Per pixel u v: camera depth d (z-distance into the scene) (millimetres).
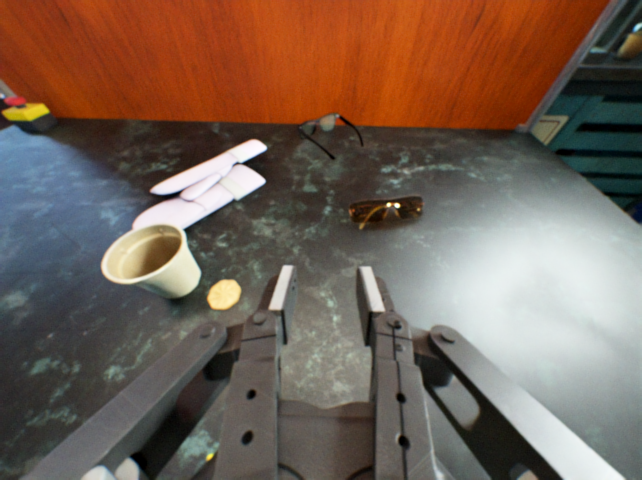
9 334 290
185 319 303
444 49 539
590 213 435
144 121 716
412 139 633
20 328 295
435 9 488
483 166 543
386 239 394
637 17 558
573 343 282
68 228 412
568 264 359
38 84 661
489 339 285
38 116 663
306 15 508
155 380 64
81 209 446
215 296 319
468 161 558
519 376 259
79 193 479
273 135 651
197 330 80
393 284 336
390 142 622
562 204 453
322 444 51
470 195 472
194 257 369
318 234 402
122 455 52
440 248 380
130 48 578
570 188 486
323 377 259
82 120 722
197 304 316
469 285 335
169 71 613
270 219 427
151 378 64
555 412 237
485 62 553
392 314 87
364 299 102
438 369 77
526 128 651
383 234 401
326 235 400
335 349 278
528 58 541
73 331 293
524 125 650
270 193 478
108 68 617
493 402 58
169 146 610
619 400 244
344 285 335
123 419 55
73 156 578
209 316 305
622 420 233
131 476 51
